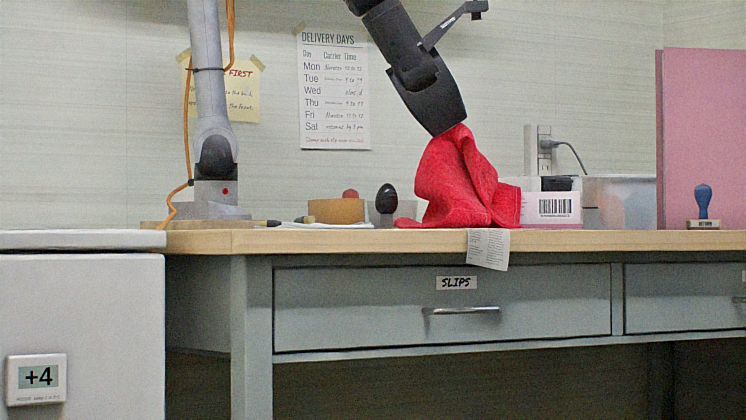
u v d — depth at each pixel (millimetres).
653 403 2989
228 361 2491
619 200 2646
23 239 1786
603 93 3000
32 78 2305
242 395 1852
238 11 2518
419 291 2006
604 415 2981
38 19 2312
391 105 2697
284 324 1883
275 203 2551
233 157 2161
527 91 2884
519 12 2877
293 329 1890
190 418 2448
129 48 2400
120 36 2392
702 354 3003
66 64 2337
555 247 2106
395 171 2699
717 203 2499
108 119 2376
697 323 2314
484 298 2070
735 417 2930
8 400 1756
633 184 2652
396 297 1984
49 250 1857
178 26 2452
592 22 2988
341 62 2635
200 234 1884
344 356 1937
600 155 2992
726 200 2504
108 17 2381
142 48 2414
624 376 3015
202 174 2160
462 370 2776
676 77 2484
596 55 2992
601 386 2978
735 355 2931
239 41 2518
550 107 2918
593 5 2990
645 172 3063
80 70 2351
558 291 2150
